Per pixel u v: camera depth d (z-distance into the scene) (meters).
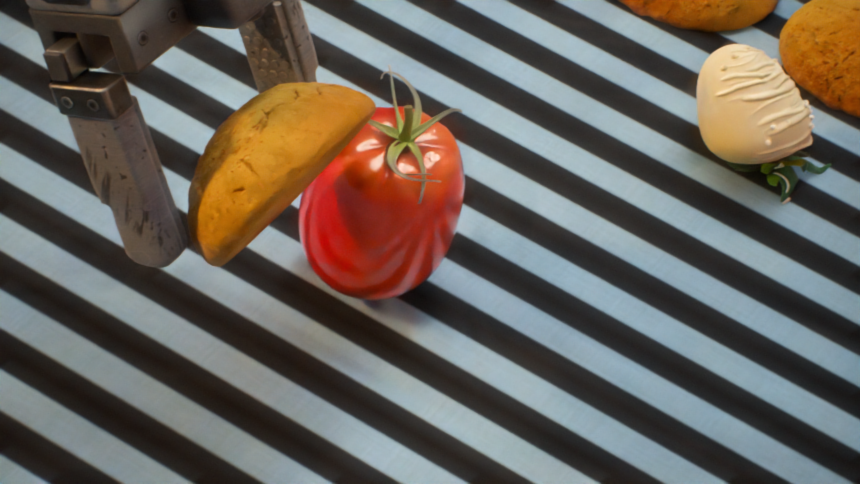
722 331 0.839
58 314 0.790
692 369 0.824
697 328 0.838
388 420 0.784
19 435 0.753
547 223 0.861
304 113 0.692
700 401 0.814
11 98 0.857
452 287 0.830
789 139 0.871
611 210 0.871
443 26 0.926
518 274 0.840
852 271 0.871
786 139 0.870
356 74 0.898
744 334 0.840
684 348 0.830
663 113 0.914
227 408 0.775
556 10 0.945
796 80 0.936
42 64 0.872
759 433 0.809
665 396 0.813
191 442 0.763
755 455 0.801
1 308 0.788
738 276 0.859
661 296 0.845
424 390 0.795
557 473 0.781
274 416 0.776
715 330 0.838
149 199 0.694
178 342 0.791
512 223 0.858
